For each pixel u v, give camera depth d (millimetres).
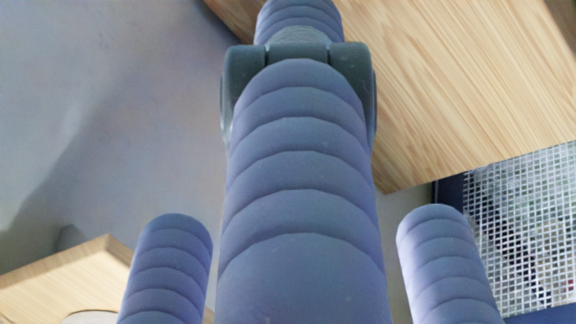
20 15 906
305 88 86
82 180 959
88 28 1005
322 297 64
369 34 1248
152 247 152
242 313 64
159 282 143
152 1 1125
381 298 69
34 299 751
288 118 82
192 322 142
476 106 1371
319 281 65
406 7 1203
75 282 725
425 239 159
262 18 133
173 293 142
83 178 961
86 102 984
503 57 1280
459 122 1404
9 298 751
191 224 159
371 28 1238
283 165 76
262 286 65
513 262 2042
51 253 899
